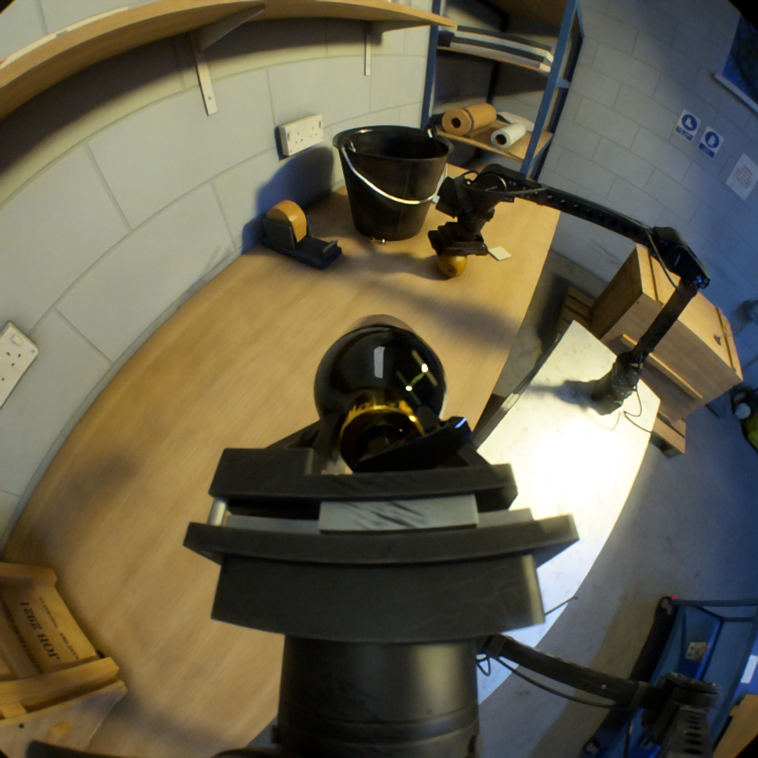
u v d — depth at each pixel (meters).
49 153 0.206
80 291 0.404
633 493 1.248
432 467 0.086
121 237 0.432
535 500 0.644
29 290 0.298
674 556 1.027
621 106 0.979
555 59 0.547
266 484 0.077
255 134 0.548
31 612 0.196
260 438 0.512
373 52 0.603
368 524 0.068
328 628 0.051
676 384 1.127
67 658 0.187
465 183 0.526
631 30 0.486
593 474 0.669
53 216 0.279
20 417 0.352
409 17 0.384
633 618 0.900
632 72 0.733
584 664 0.825
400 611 0.053
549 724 0.670
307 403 0.547
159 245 0.524
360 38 0.528
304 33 0.412
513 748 0.623
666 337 1.024
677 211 1.223
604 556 1.101
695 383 1.027
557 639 0.922
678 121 0.764
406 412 0.101
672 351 1.041
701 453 1.325
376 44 0.583
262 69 0.425
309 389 0.560
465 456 0.104
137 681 0.263
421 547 0.060
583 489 0.651
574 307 1.726
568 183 1.688
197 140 0.443
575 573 0.547
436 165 0.576
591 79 0.960
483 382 0.574
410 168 0.558
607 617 0.936
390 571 0.060
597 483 0.656
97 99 0.215
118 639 0.300
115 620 0.318
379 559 0.059
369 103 0.768
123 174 0.357
